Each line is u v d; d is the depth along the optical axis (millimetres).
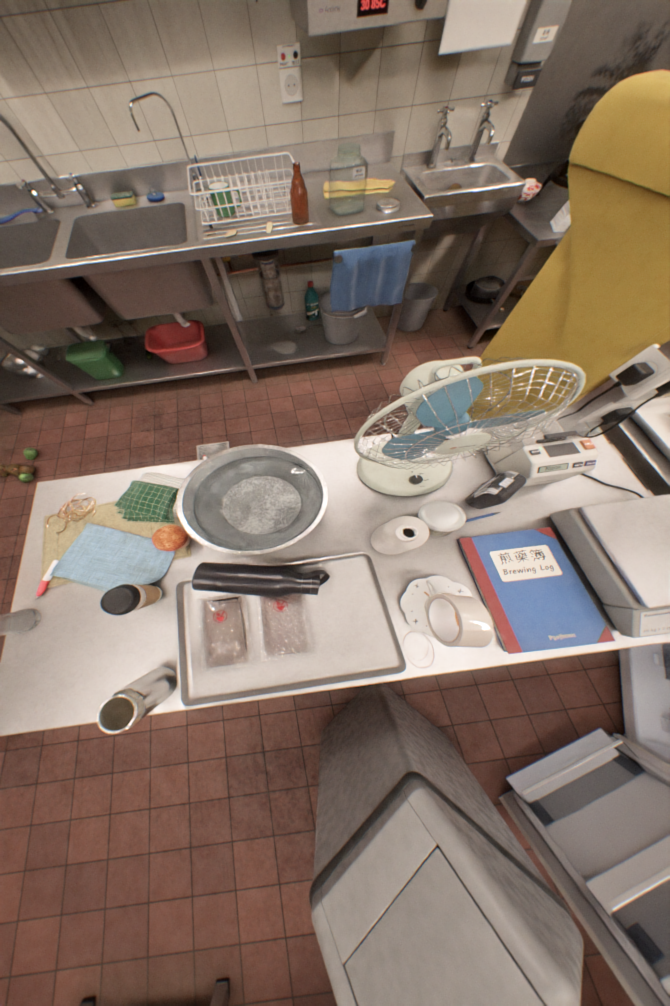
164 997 908
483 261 1867
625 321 779
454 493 655
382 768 735
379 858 562
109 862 1041
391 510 647
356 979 470
